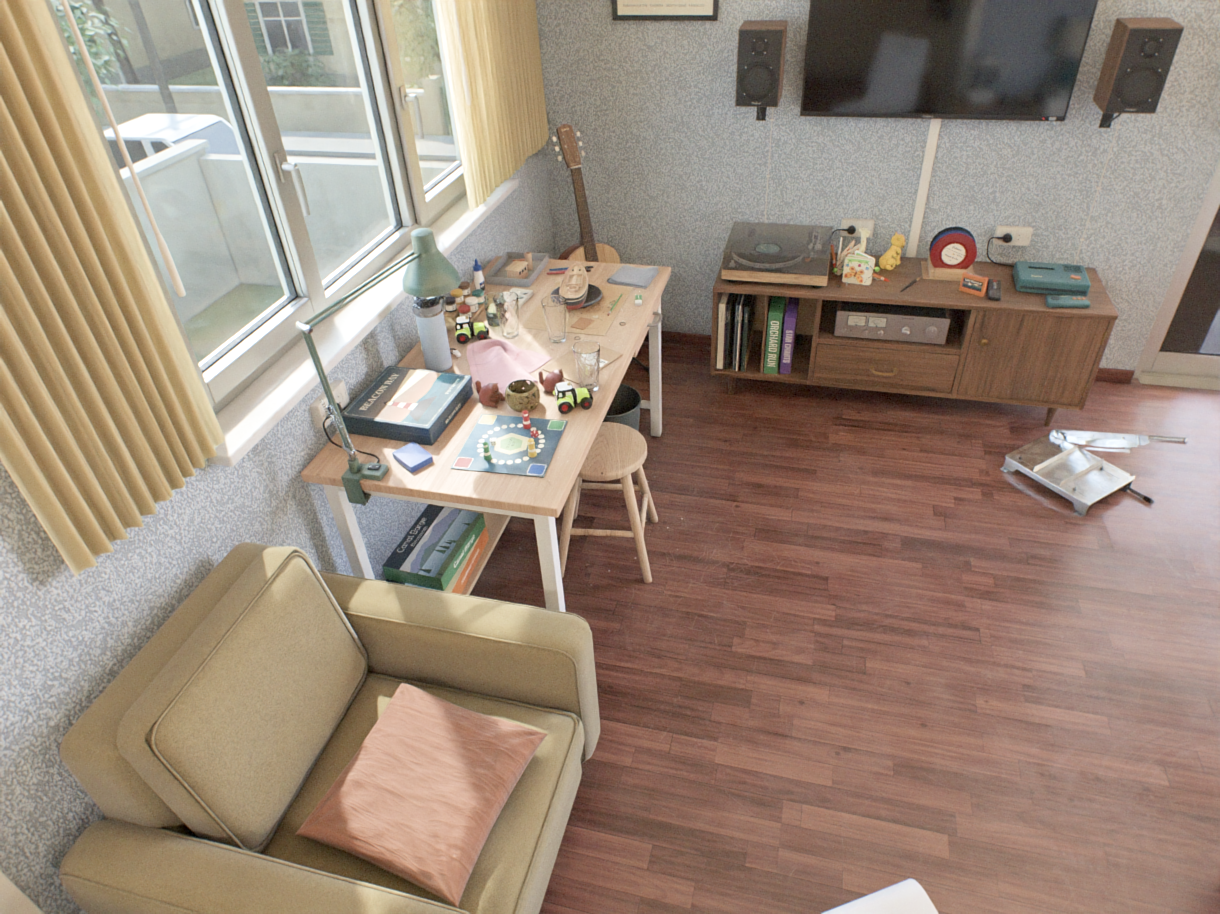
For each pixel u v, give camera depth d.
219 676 1.488
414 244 1.928
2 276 1.223
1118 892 1.878
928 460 3.199
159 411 1.548
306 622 1.703
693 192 3.567
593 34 3.285
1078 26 2.798
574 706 1.886
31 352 1.298
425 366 2.488
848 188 3.389
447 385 2.277
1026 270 3.157
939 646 2.467
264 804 1.574
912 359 3.270
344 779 1.647
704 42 3.199
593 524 2.987
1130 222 3.192
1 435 1.266
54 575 1.438
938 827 2.019
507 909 1.514
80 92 1.314
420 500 2.073
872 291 3.196
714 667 2.443
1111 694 2.304
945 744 2.202
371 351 2.382
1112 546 2.773
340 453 2.141
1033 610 2.563
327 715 1.753
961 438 3.305
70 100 1.313
